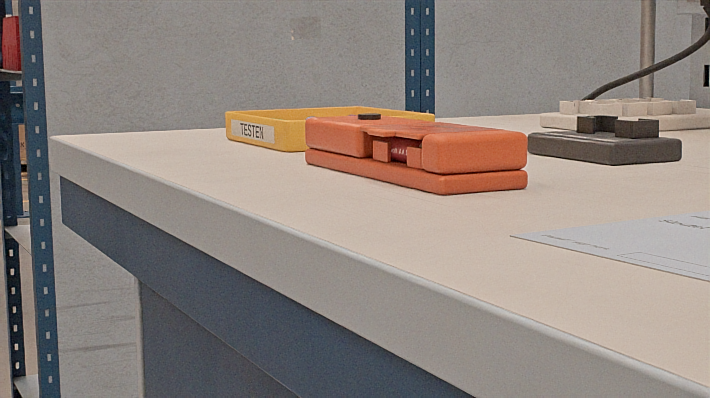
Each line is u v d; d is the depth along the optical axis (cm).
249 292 51.3
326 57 261.0
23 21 230.2
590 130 71.2
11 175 281.2
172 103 246.3
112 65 239.5
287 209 49.6
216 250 53.4
